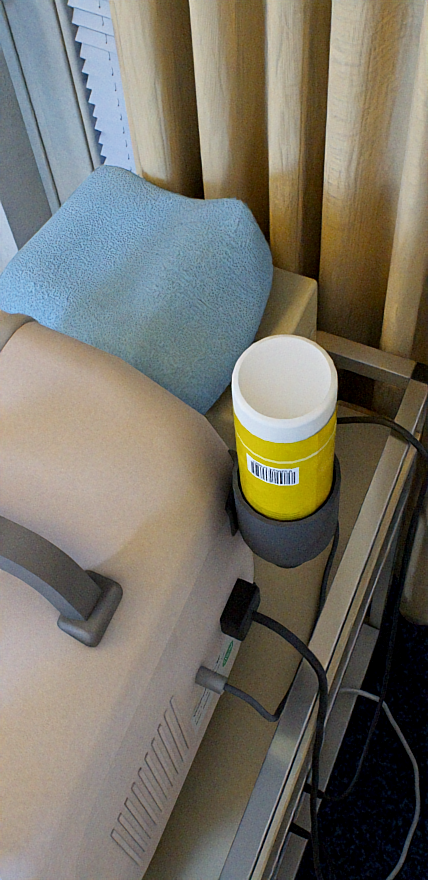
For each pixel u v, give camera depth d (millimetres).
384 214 801
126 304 706
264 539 523
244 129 785
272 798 639
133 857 583
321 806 1325
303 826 1168
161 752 573
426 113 612
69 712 461
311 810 873
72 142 1269
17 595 478
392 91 695
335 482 514
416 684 1403
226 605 619
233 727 741
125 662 480
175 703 563
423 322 909
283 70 678
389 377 822
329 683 753
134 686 485
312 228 874
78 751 458
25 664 464
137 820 564
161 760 574
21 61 1227
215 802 712
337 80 667
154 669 499
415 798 1319
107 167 795
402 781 1333
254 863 620
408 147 651
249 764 725
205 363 678
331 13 691
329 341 838
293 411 435
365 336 939
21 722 451
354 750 1361
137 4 657
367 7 613
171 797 643
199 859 692
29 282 727
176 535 513
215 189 792
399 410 793
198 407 673
